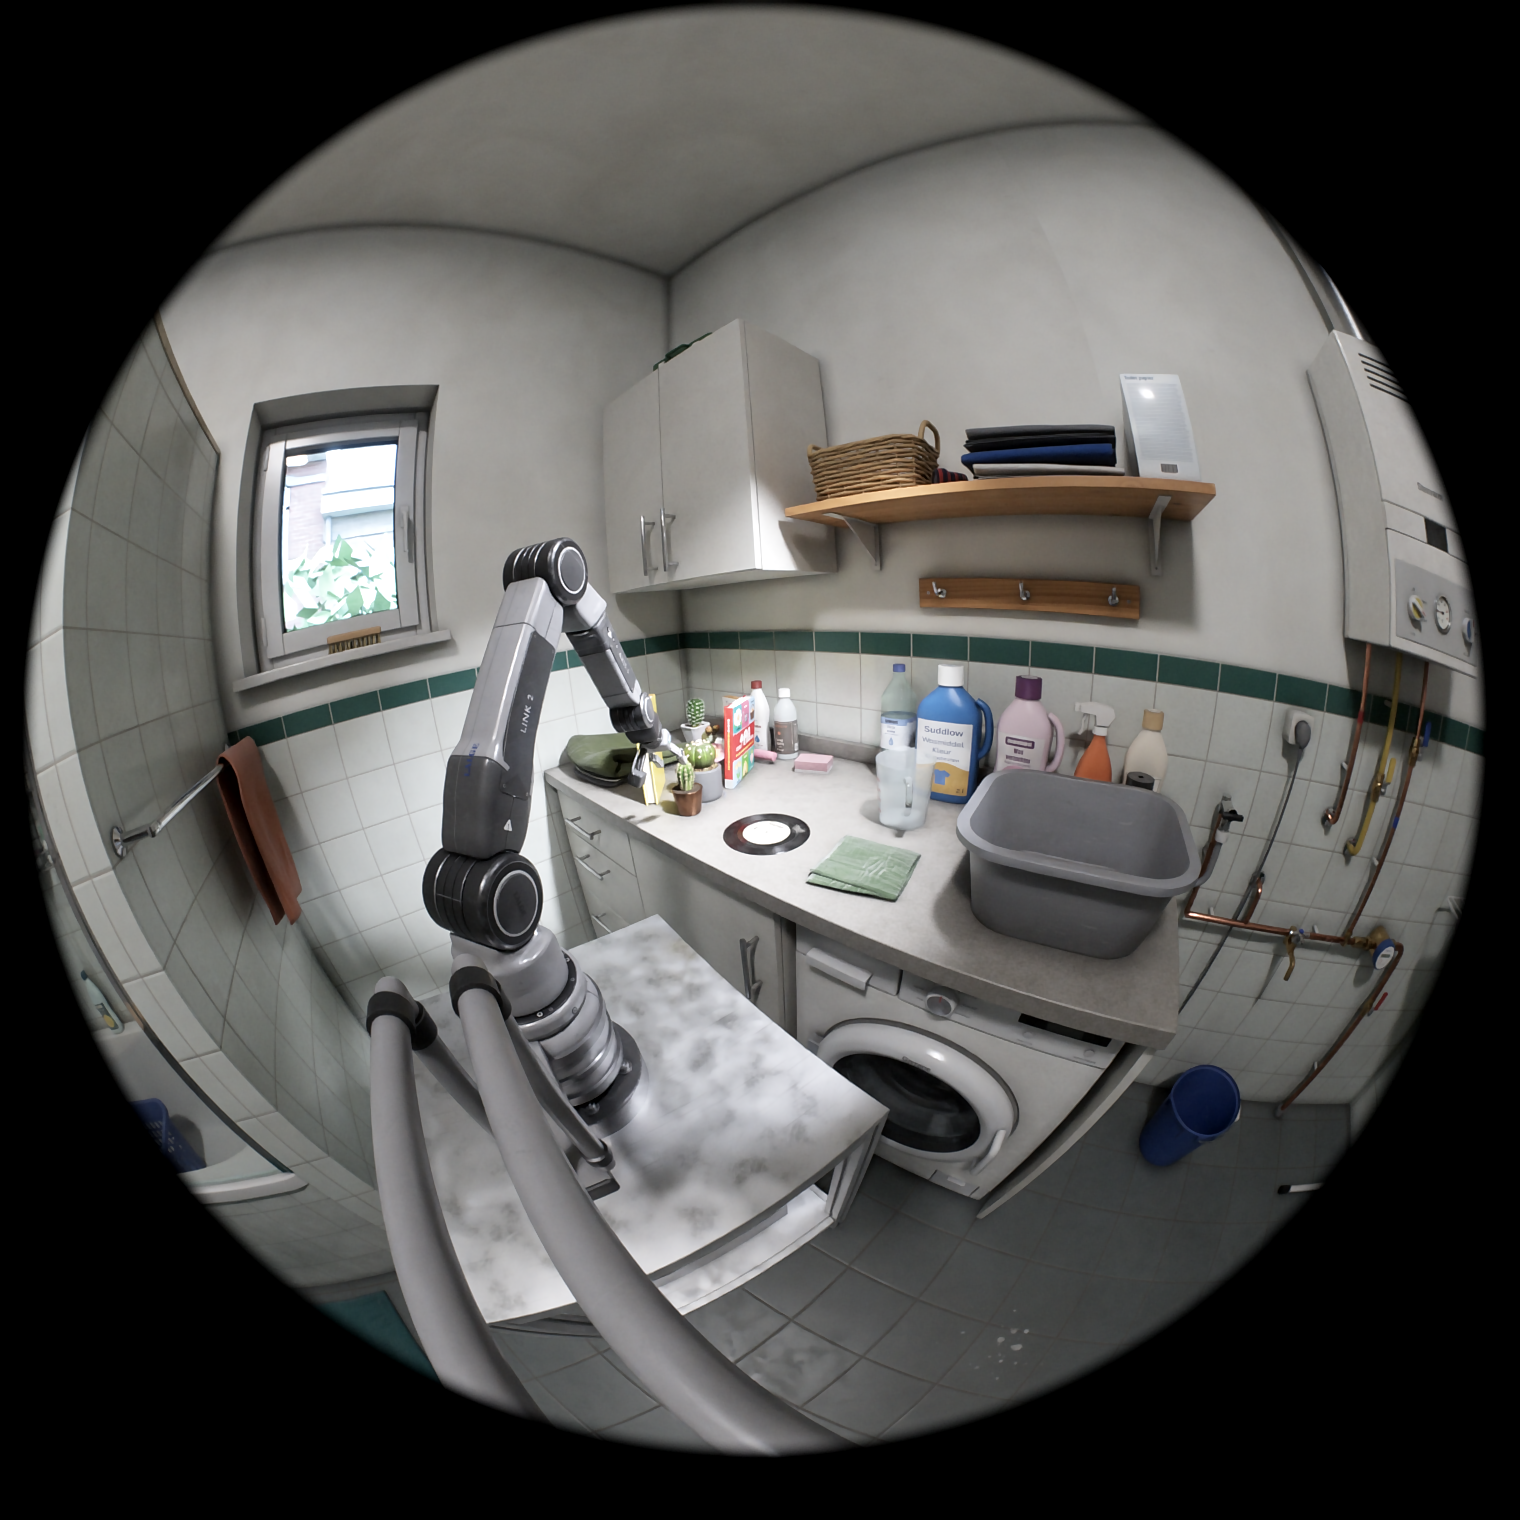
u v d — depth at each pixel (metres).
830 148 0.494
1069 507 0.657
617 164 0.514
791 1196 0.320
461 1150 0.304
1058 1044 0.433
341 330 0.505
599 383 1.190
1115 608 0.693
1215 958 0.573
